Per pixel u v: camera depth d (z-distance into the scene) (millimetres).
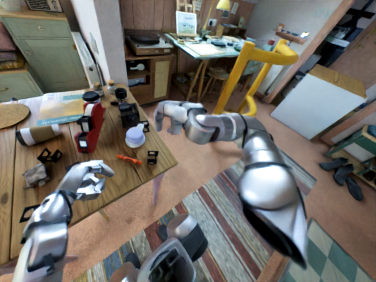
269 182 171
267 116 2264
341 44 2597
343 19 3263
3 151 467
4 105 585
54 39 1392
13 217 361
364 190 1580
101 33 655
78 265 805
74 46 1505
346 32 2520
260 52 997
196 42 1728
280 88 2335
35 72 1472
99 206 411
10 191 397
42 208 258
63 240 236
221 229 1056
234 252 976
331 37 2670
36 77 1493
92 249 860
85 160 497
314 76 1722
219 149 1598
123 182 470
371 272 1049
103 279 784
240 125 295
